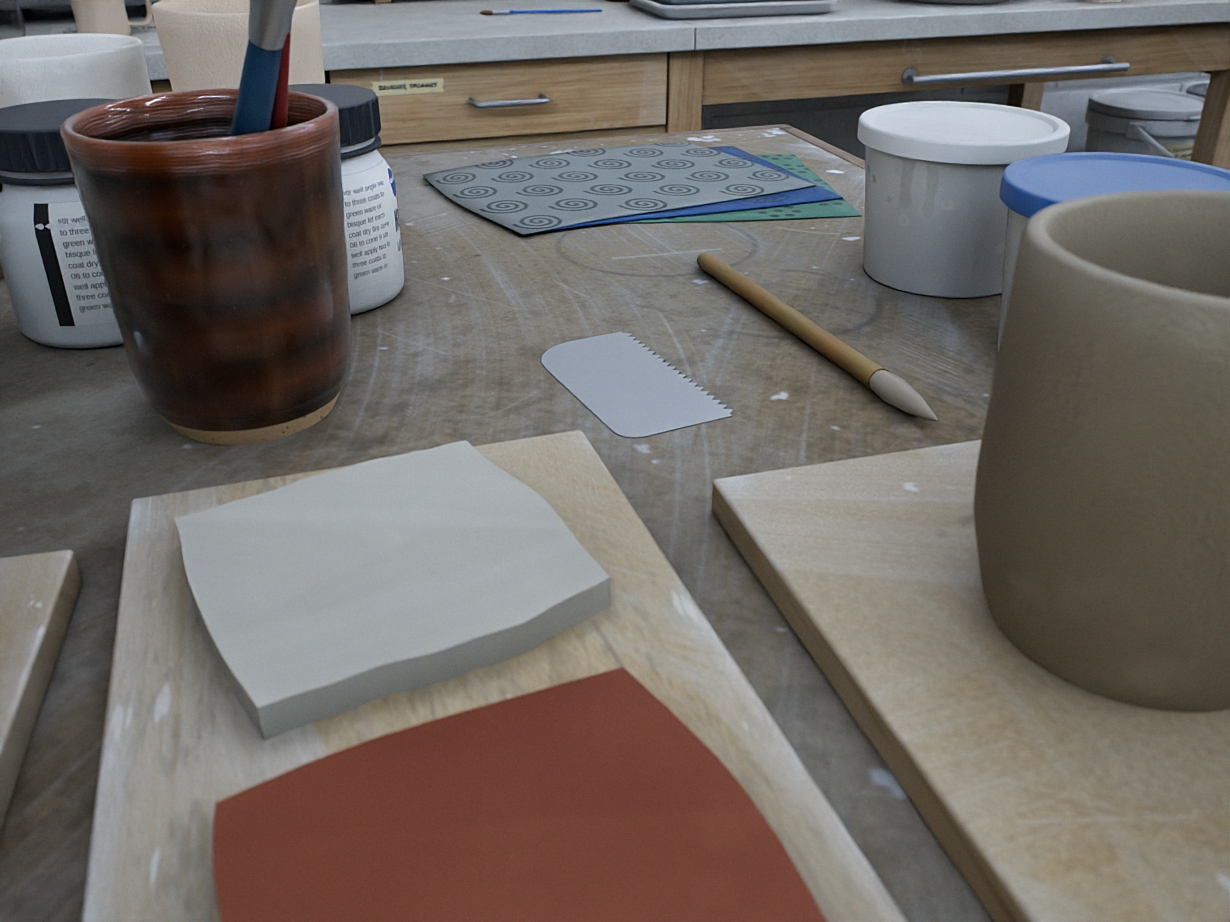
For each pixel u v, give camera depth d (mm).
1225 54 2062
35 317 444
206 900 198
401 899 187
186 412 365
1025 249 229
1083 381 214
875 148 484
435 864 193
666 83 1768
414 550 281
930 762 227
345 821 202
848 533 304
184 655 259
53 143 413
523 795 207
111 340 449
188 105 386
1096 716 239
